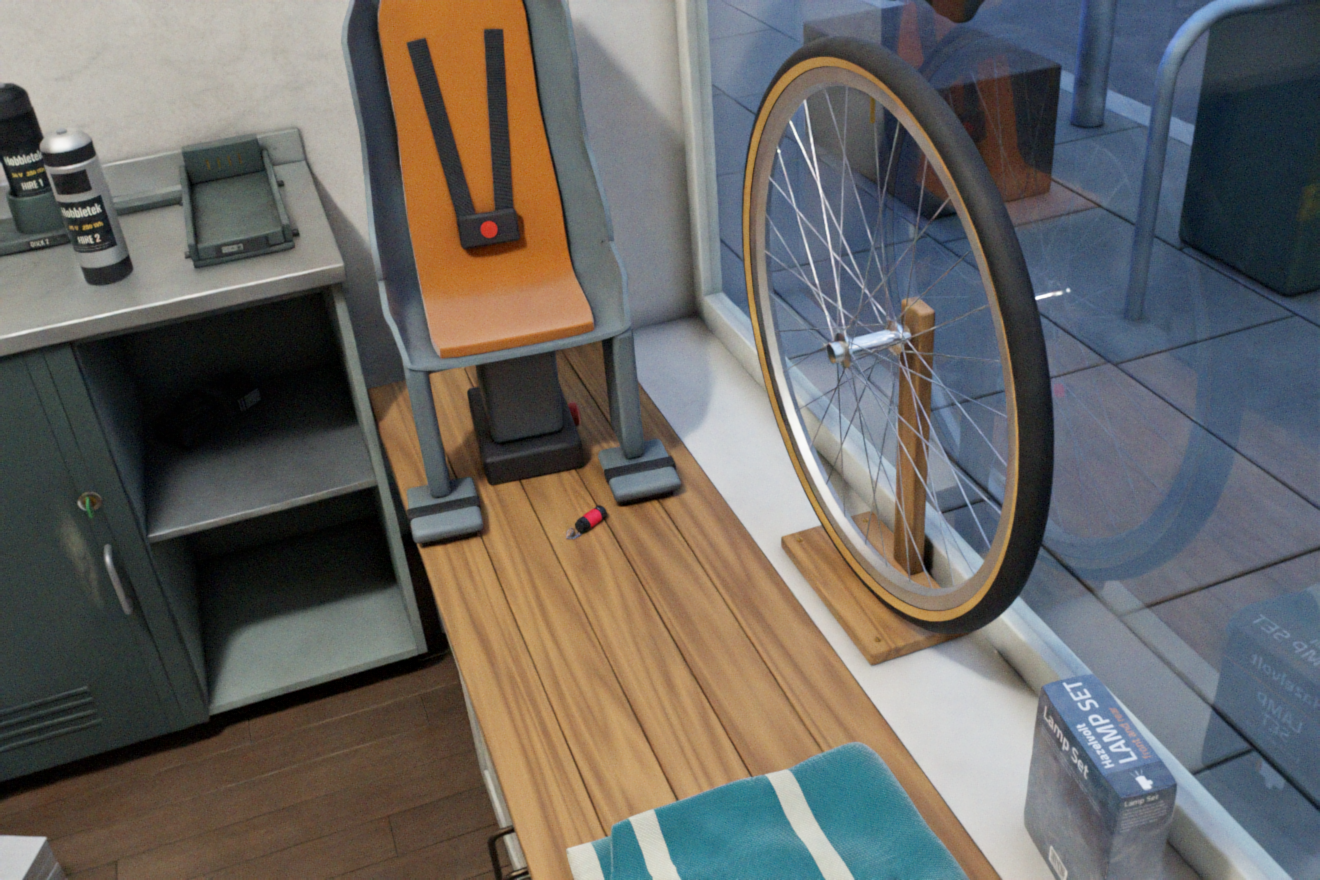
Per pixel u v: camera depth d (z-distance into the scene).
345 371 2.259
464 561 1.750
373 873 1.990
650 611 1.632
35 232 2.014
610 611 1.638
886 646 1.517
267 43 2.167
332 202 2.343
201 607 2.462
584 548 1.754
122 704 2.133
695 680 1.520
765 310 1.708
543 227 1.922
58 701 2.086
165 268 1.911
